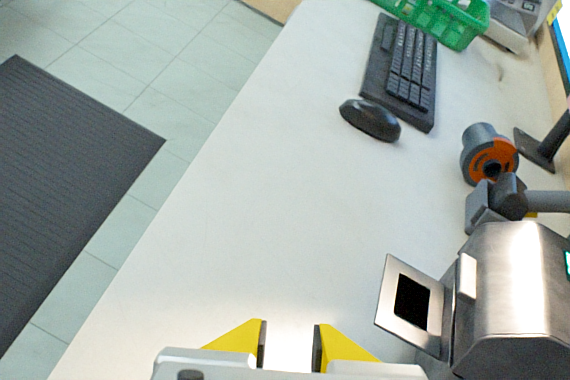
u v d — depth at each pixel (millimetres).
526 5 2135
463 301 768
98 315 701
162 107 2777
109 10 3139
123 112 2642
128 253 2144
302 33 1408
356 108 1212
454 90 1550
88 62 2775
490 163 1238
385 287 820
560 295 755
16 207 2056
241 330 251
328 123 1190
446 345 773
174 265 798
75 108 2512
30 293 1862
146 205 2333
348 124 1218
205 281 801
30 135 2305
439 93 1499
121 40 3001
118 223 2216
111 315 708
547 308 726
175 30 3270
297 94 1215
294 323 816
